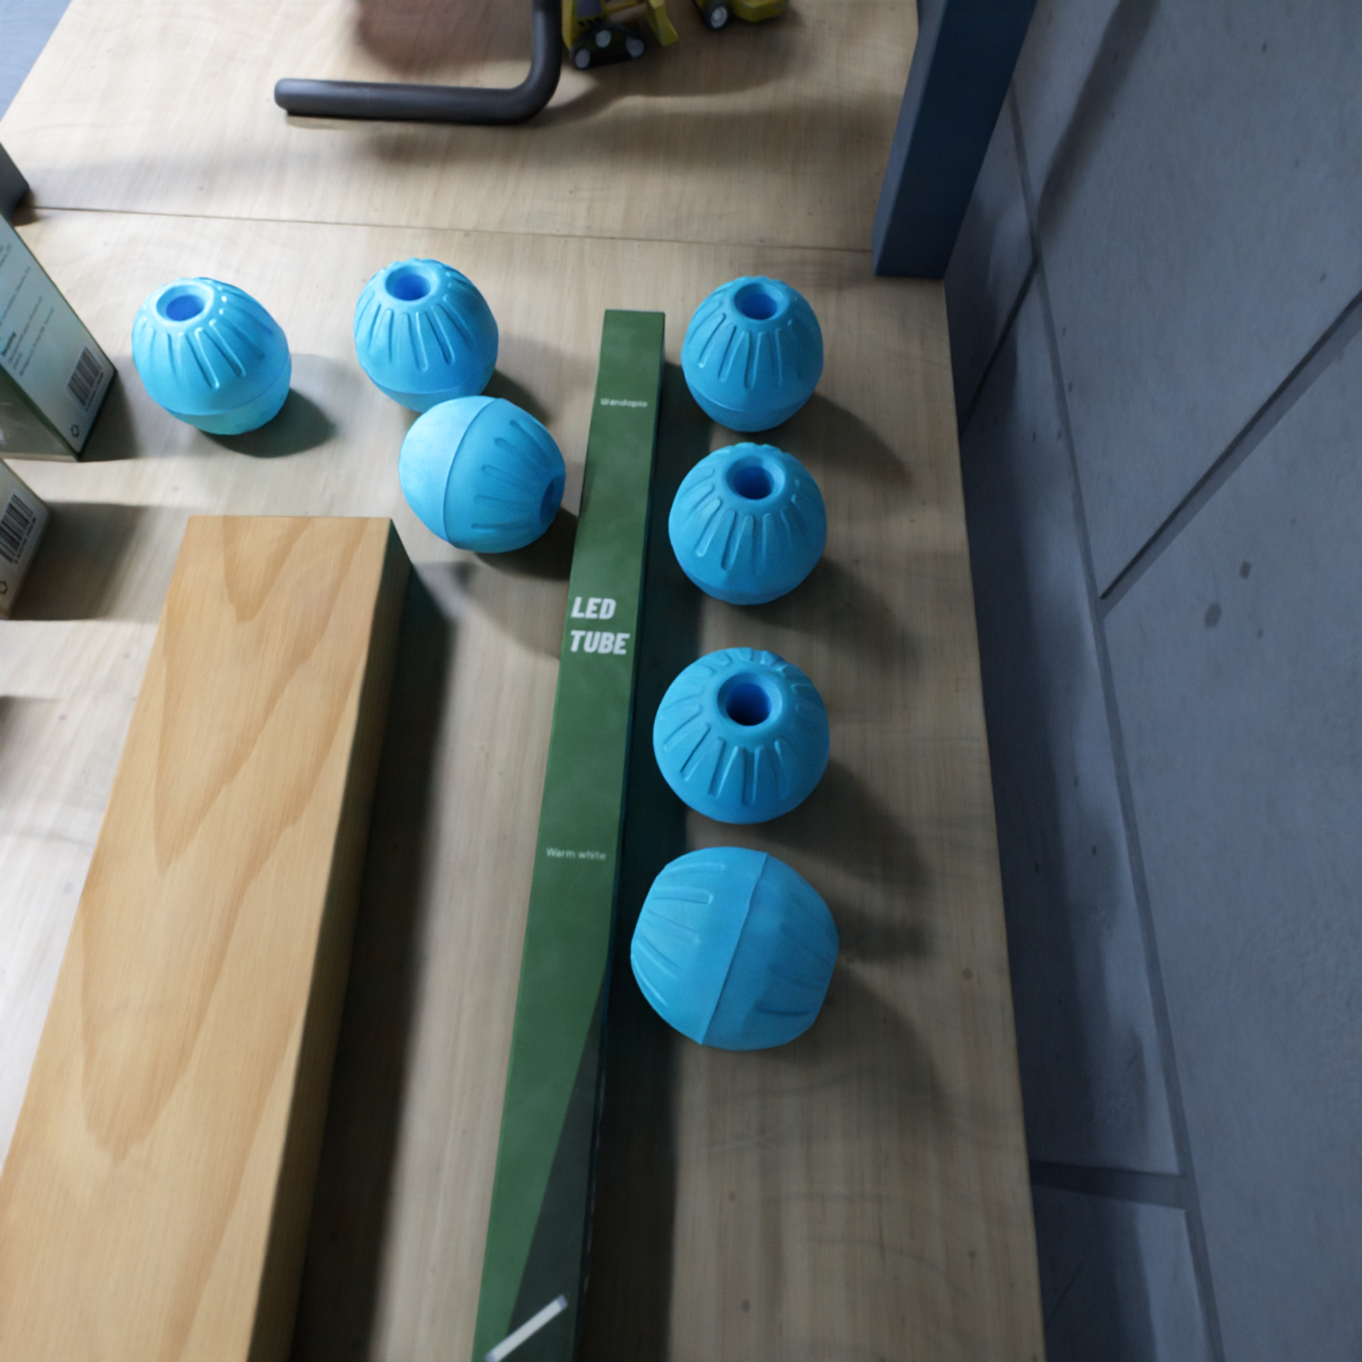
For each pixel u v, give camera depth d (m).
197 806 0.345
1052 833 0.441
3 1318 0.275
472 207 0.545
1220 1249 0.292
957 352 0.656
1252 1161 0.279
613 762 0.361
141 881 0.332
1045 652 0.463
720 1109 0.337
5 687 0.406
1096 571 0.410
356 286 0.516
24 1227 0.286
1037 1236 0.431
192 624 0.378
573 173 0.560
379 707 0.388
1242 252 0.312
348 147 0.567
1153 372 0.369
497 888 0.371
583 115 0.584
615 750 0.363
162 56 0.605
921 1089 0.341
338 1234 0.318
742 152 0.570
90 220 0.536
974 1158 0.331
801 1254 0.317
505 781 0.390
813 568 0.439
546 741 0.399
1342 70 0.267
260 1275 0.281
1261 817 0.284
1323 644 0.261
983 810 0.388
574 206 0.547
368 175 0.557
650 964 0.308
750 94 0.595
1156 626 0.355
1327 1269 0.245
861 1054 0.346
